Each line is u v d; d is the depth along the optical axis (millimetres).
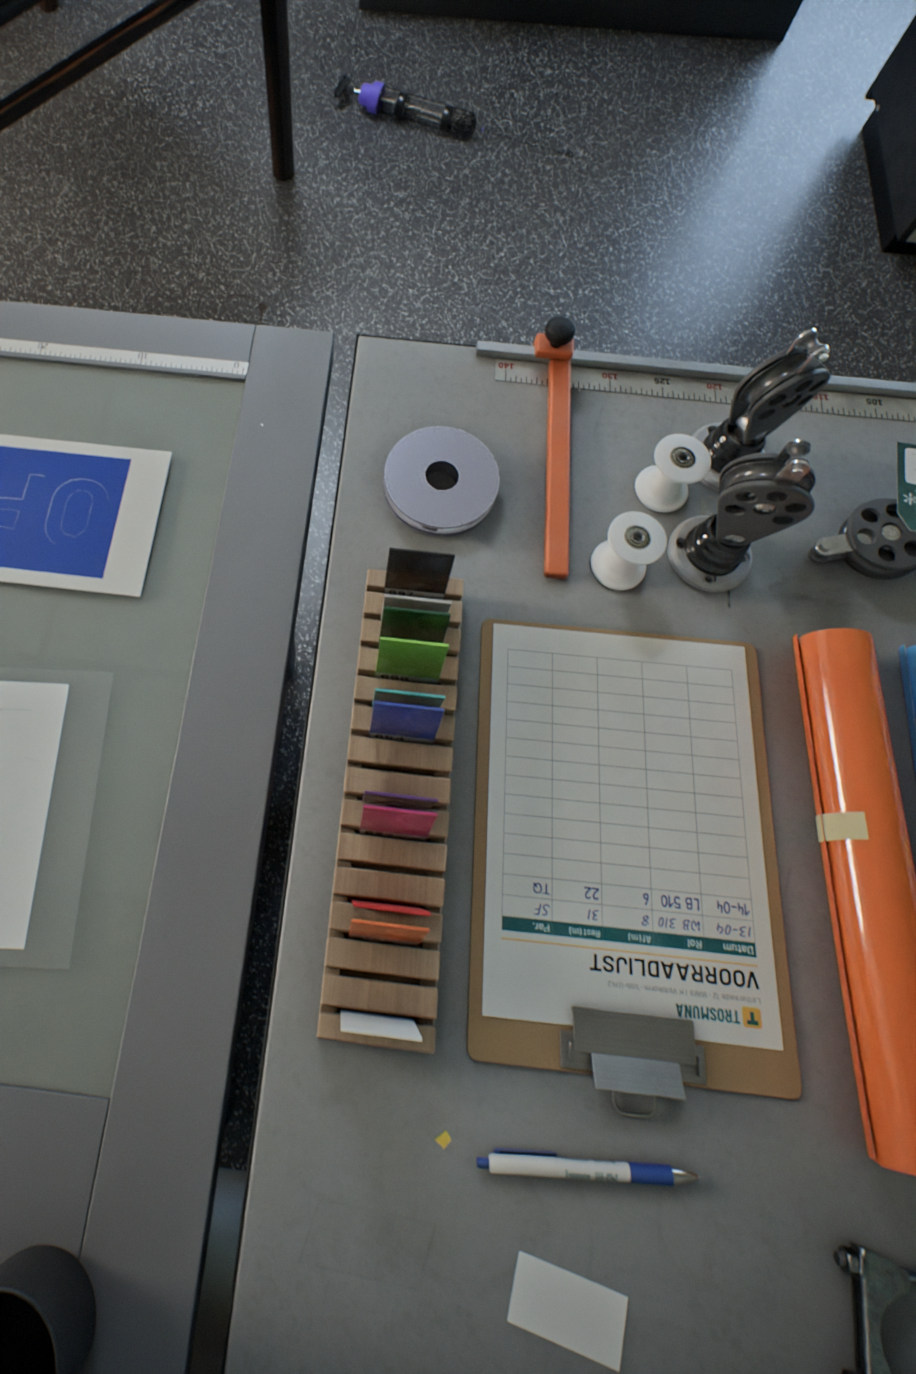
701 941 680
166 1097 640
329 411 1935
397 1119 635
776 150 2261
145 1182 619
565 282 2084
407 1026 605
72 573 804
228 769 735
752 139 2276
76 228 2143
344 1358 583
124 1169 622
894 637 785
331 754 740
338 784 730
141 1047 652
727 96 2339
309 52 2400
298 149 2253
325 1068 648
